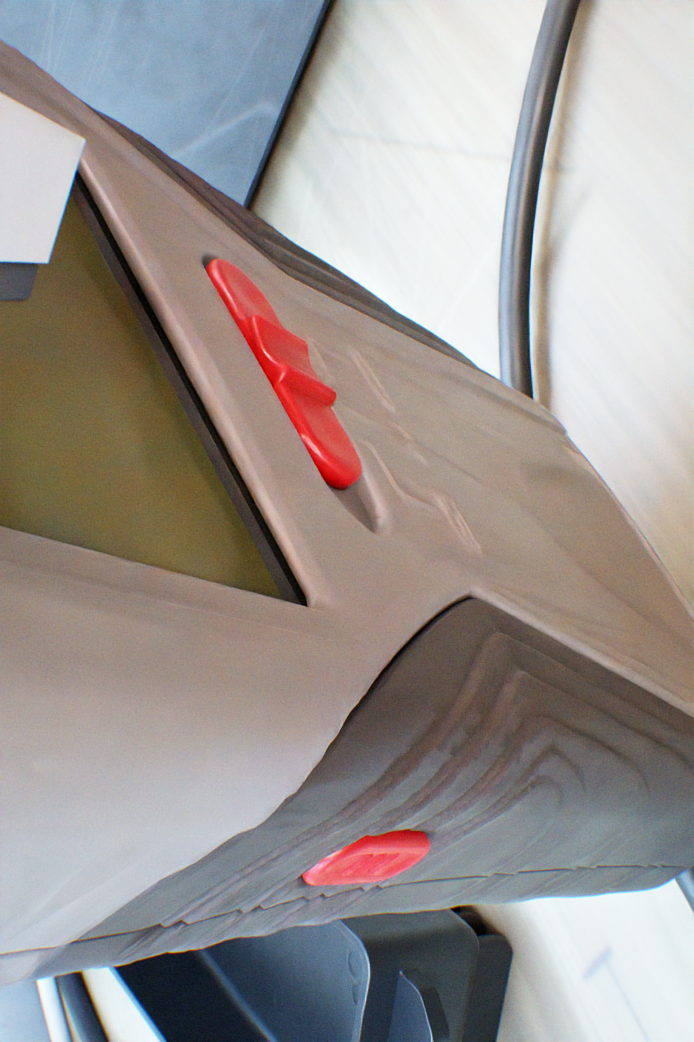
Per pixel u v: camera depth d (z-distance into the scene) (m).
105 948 0.089
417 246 0.277
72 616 0.066
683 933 0.215
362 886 0.113
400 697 0.093
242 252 0.128
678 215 0.217
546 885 0.149
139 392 0.099
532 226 0.239
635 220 0.225
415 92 0.278
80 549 0.072
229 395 0.102
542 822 0.123
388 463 0.122
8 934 0.077
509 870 0.134
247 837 0.084
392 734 0.092
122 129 0.124
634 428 0.225
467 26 0.263
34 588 0.065
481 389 0.177
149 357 0.104
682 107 0.216
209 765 0.074
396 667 0.095
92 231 0.112
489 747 0.105
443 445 0.142
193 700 0.073
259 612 0.084
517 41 0.250
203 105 0.298
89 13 0.273
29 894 0.074
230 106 0.300
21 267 0.060
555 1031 0.240
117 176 0.114
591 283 0.233
